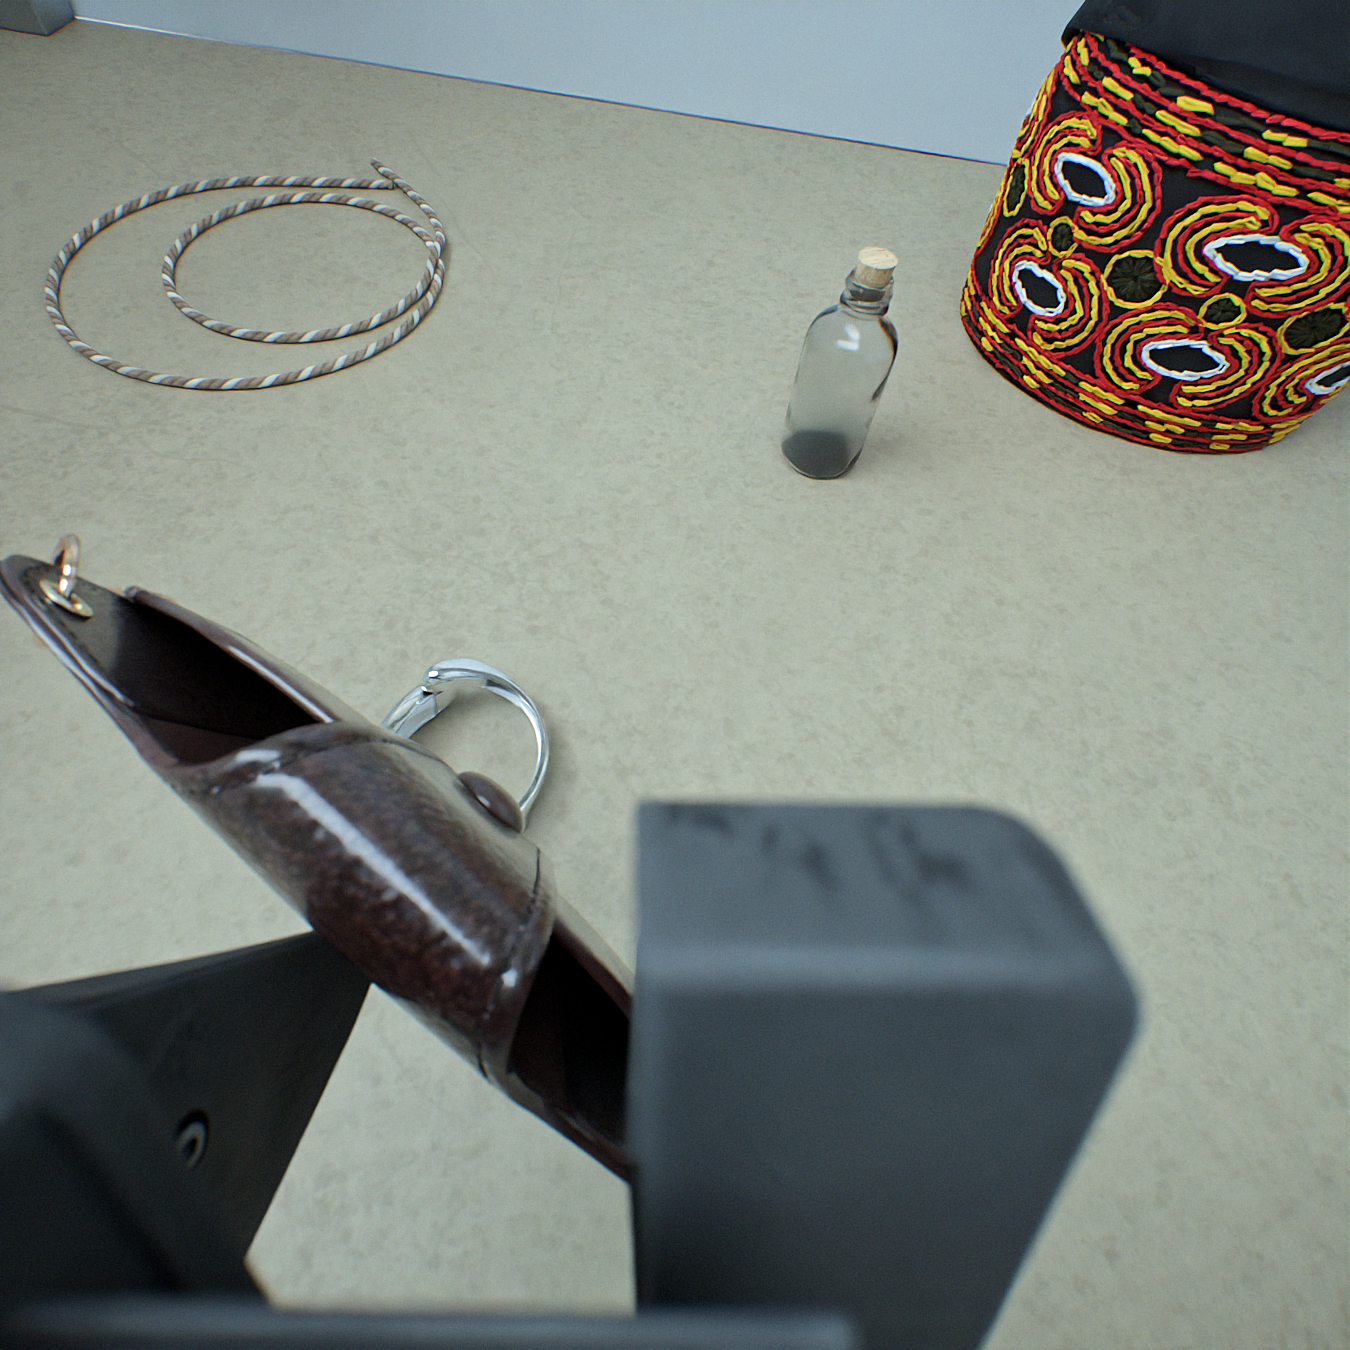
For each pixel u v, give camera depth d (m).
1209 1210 0.227
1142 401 0.388
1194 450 0.406
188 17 0.568
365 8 0.546
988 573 0.353
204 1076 0.095
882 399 0.414
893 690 0.316
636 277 0.456
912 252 0.494
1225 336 0.350
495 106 0.555
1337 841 0.294
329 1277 0.204
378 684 0.299
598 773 0.286
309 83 0.552
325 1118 0.223
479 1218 0.213
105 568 0.318
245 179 0.472
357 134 0.519
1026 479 0.389
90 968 0.239
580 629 0.320
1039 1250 0.219
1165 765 0.306
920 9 0.500
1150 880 0.280
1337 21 0.291
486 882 0.117
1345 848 0.293
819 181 0.533
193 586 0.317
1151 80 0.319
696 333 0.432
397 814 0.115
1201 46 0.307
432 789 0.127
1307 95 0.295
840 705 0.310
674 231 0.486
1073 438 0.409
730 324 0.439
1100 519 0.378
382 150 0.511
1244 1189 0.231
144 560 0.322
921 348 0.440
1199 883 0.281
